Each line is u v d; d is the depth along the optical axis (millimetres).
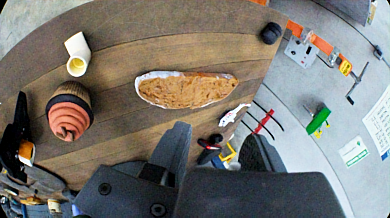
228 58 212
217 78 214
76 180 257
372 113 386
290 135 1317
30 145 73
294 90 1150
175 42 151
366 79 406
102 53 115
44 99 96
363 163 447
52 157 157
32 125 96
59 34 69
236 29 173
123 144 248
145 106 206
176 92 198
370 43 268
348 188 560
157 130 269
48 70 82
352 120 596
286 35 1015
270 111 1476
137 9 101
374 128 365
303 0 665
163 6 111
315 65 852
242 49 210
